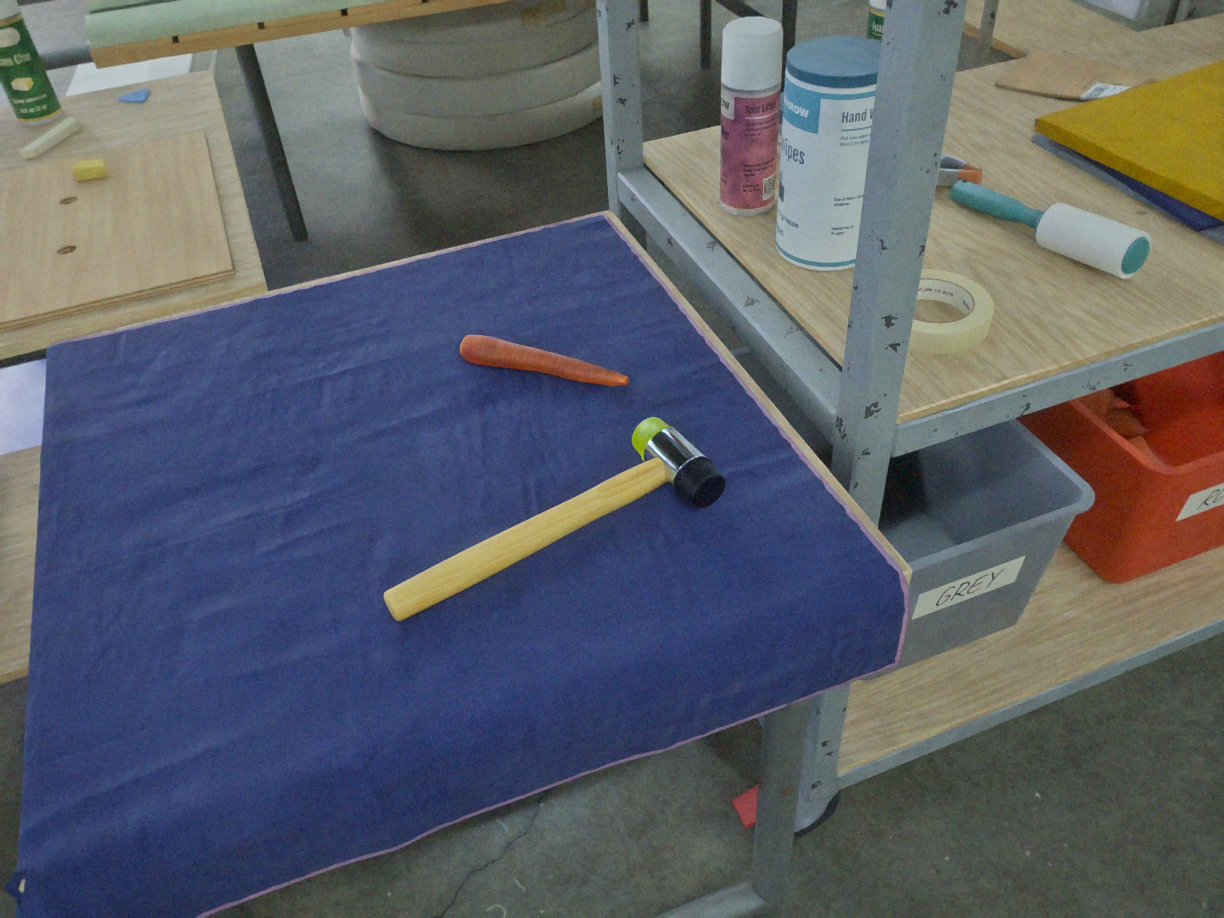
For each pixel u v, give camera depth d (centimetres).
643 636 73.3
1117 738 154.5
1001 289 104.6
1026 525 124.7
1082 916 135.1
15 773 160.4
